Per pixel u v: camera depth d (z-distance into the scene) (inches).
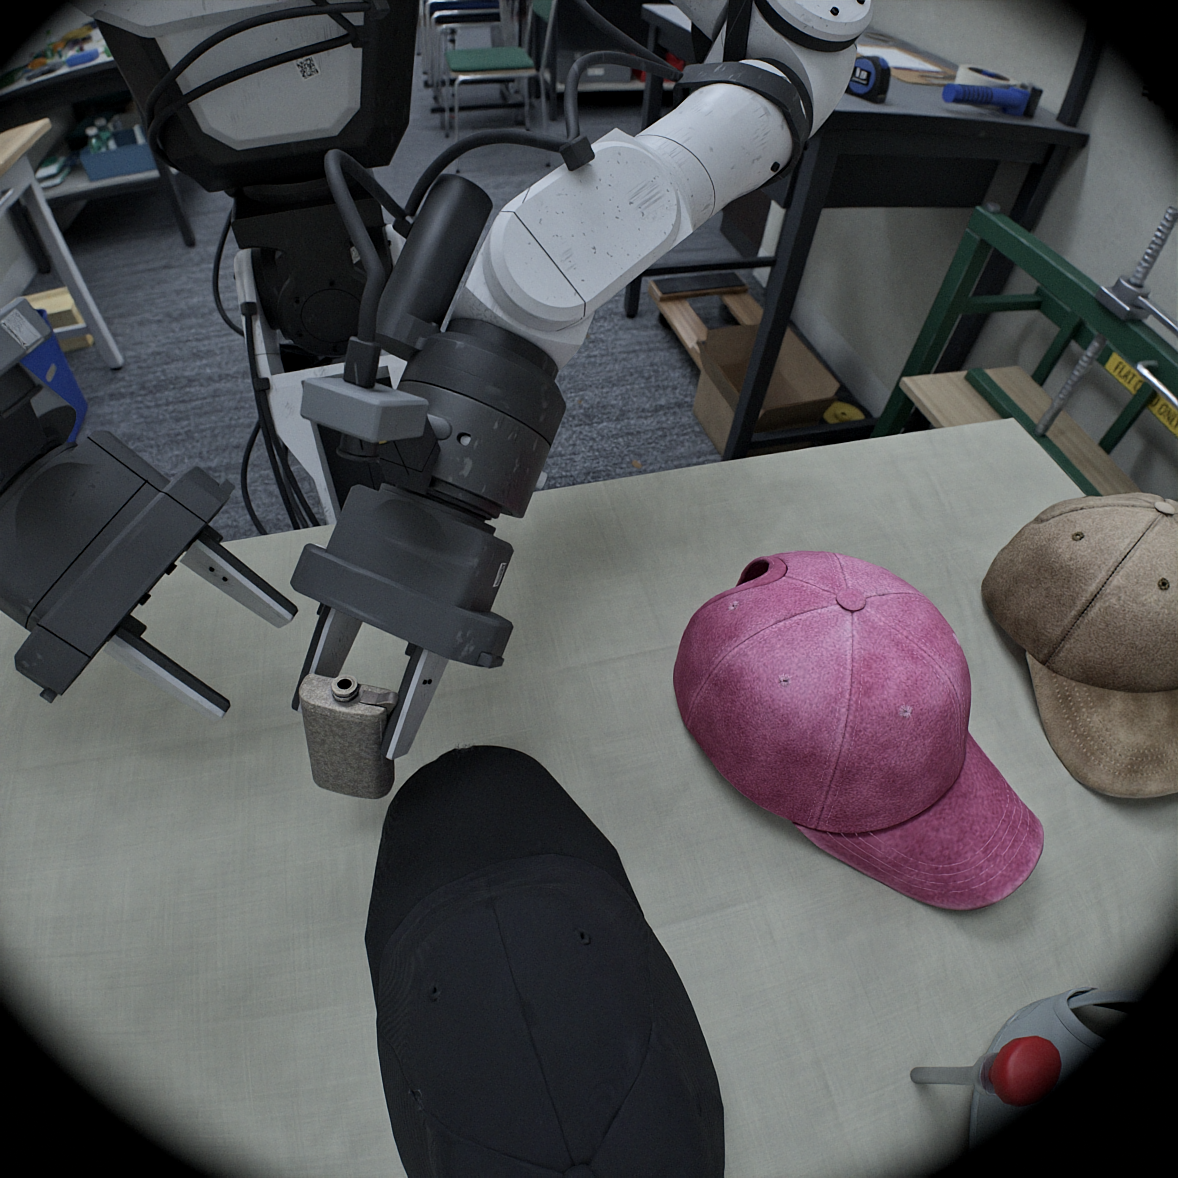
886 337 68.10
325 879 14.91
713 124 13.65
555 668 18.78
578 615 19.97
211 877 14.75
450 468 11.81
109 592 9.86
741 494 23.52
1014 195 48.23
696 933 14.39
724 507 23.08
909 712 12.95
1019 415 40.05
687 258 95.70
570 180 11.68
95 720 17.18
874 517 22.95
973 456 25.29
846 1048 12.76
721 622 15.68
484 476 12.03
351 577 12.45
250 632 19.27
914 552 21.94
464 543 12.19
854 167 43.19
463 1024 9.13
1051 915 14.37
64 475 9.85
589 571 21.08
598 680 18.56
